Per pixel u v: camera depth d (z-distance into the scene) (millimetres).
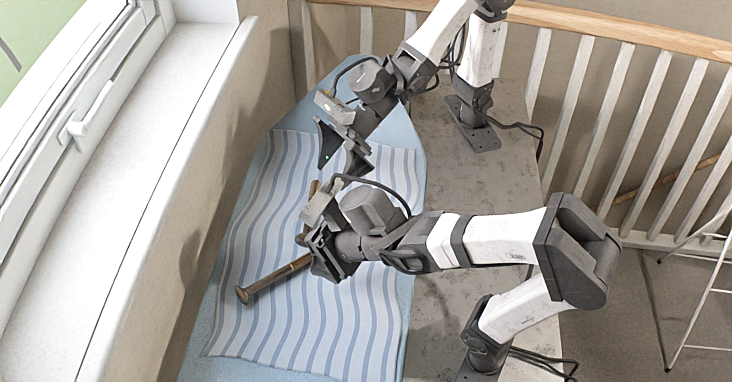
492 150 1363
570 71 2707
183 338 1129
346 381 957
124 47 1051
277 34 1561
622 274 2131
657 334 1958
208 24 1241
